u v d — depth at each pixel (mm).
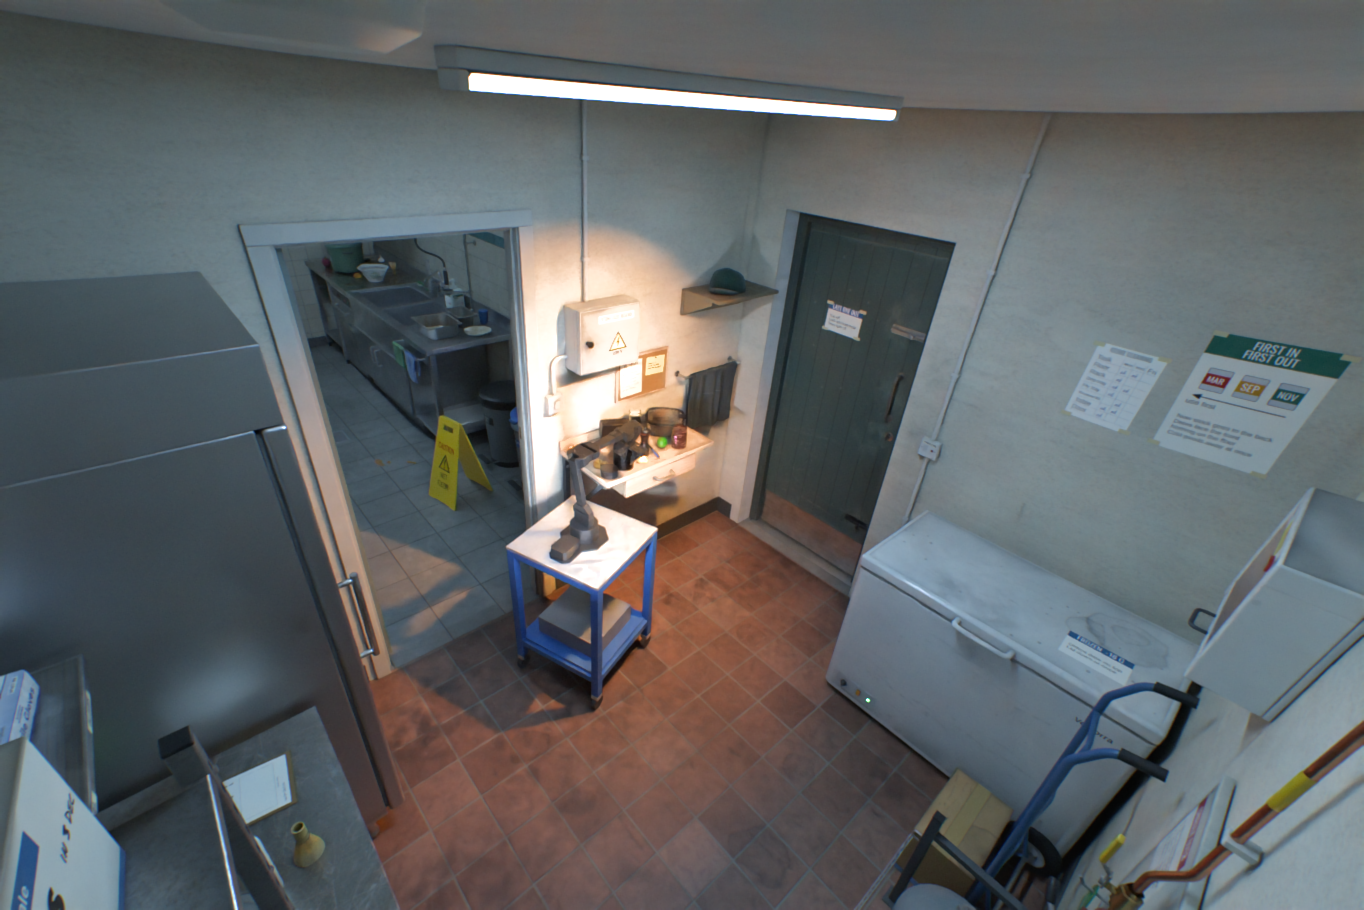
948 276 2519
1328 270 1758
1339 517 1298
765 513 4062
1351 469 1849
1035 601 2326
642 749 2614
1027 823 1784
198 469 1288
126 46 1482
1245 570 1512
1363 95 1008
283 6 208
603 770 2521
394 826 2284
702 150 2745
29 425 1091
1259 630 1193
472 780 2452
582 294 2660
